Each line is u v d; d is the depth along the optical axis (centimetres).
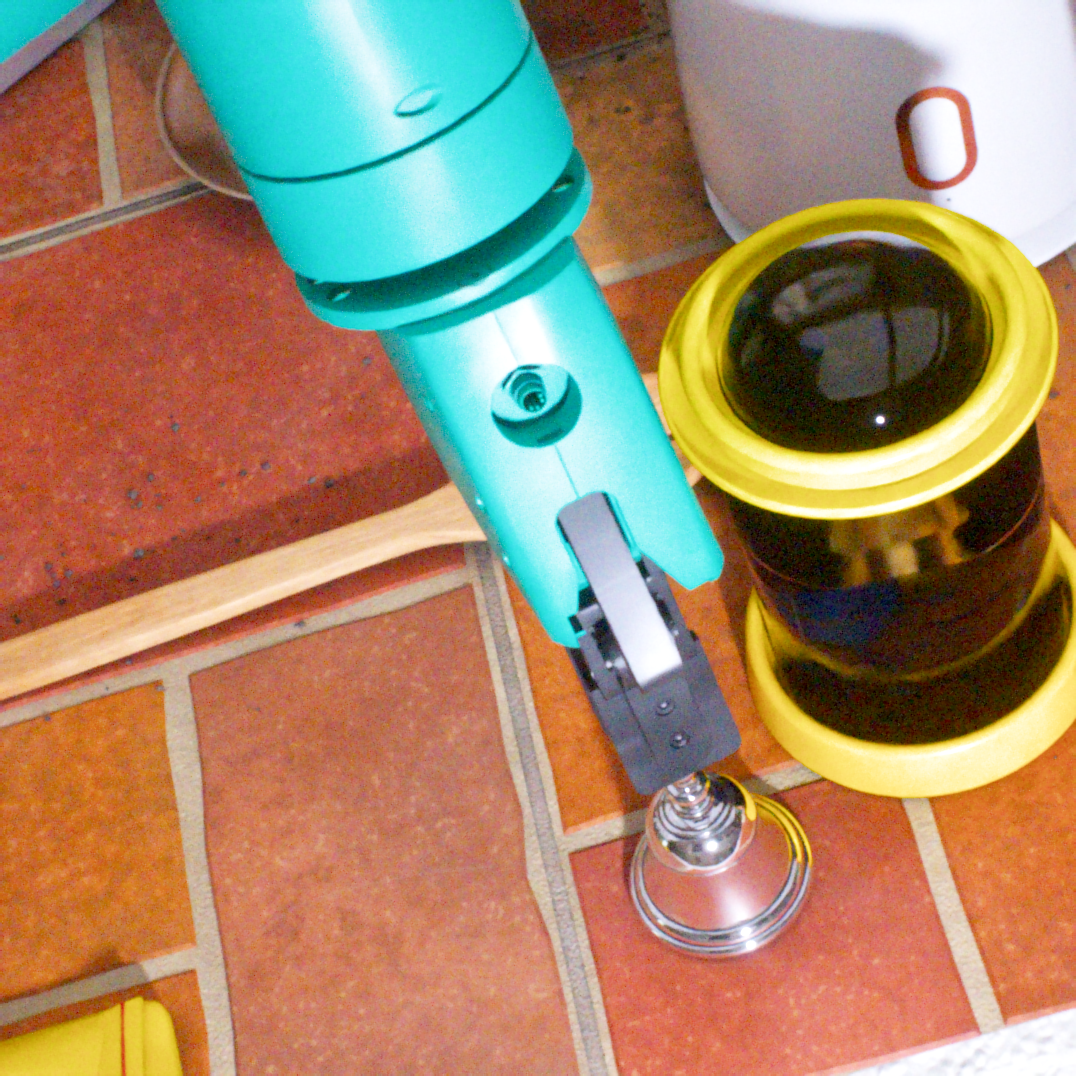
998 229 87.6
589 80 101.0
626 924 79.4
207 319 98.6
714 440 70.6
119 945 83.4
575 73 101.8
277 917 82.6
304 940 81.8
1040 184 86.9
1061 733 79.5
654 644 63.5
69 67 109.1
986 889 77.2
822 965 77.1
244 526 92.3
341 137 57.4
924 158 84.8
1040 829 78.0
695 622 85.3
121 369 98.2
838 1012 76.1
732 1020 76.8
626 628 63.3
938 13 80.9
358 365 95.4
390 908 81.8
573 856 81.3
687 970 78.0
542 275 59.9
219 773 86.3
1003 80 83.2
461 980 79.7
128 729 88.3
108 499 94.5
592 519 62.8
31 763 88.4
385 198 58.2
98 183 104.6
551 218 60.8
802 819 80.1
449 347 59.8
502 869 81.6
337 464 92.9
